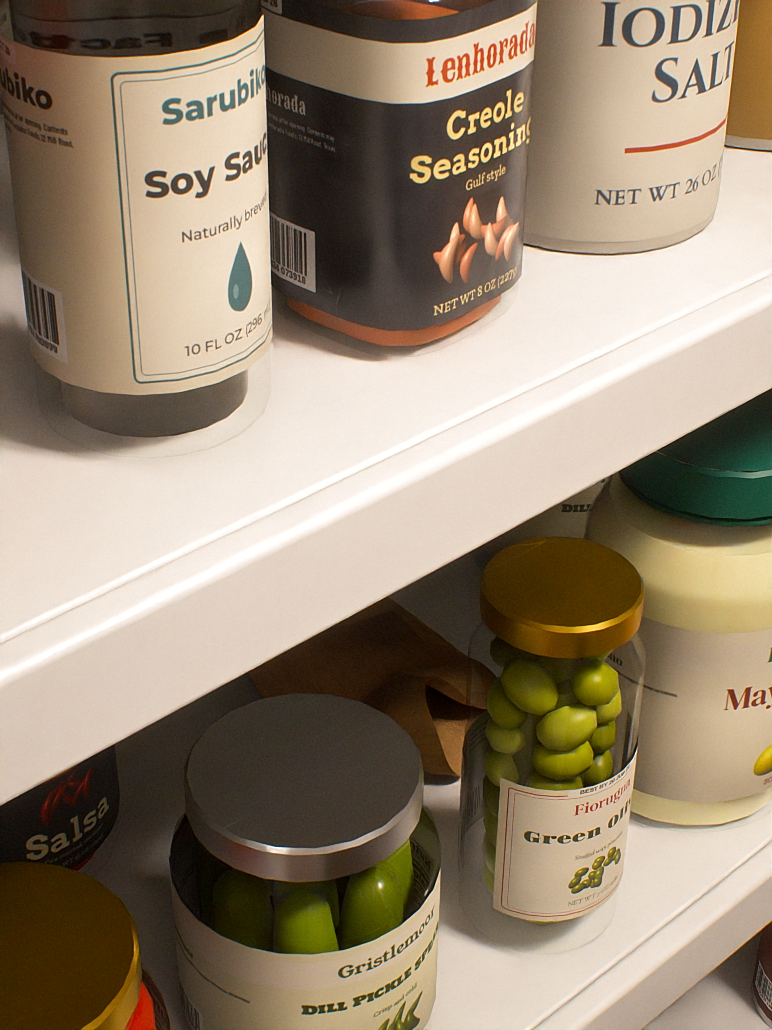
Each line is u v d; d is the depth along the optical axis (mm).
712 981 995
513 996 638
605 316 499
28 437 440
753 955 1012
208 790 555
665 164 520
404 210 448
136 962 497
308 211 463
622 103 506
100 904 513
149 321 406
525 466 457
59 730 377
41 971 492
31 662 364
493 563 602
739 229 550
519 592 588
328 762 567
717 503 630
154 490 419
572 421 464
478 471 444
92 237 395
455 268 464
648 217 527
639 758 693
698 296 510
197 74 379
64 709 375
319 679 770
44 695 370
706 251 536
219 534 405
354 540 421
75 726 380
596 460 480
